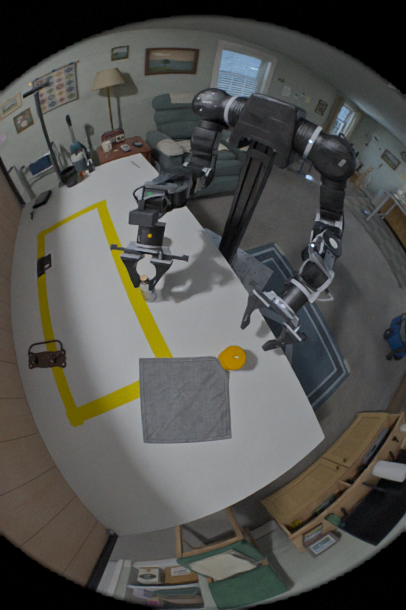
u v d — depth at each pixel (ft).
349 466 2.167
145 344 1.466
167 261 1.191
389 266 6.423
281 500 2.432
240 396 1.406
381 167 6.545
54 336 1.377
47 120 2.151
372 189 8.783
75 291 1.541
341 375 4.171
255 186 1.337
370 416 3.115
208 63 2.214
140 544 1.946
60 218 1.837
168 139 3.717
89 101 2.475
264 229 5.547
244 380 1.453
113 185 2.107
